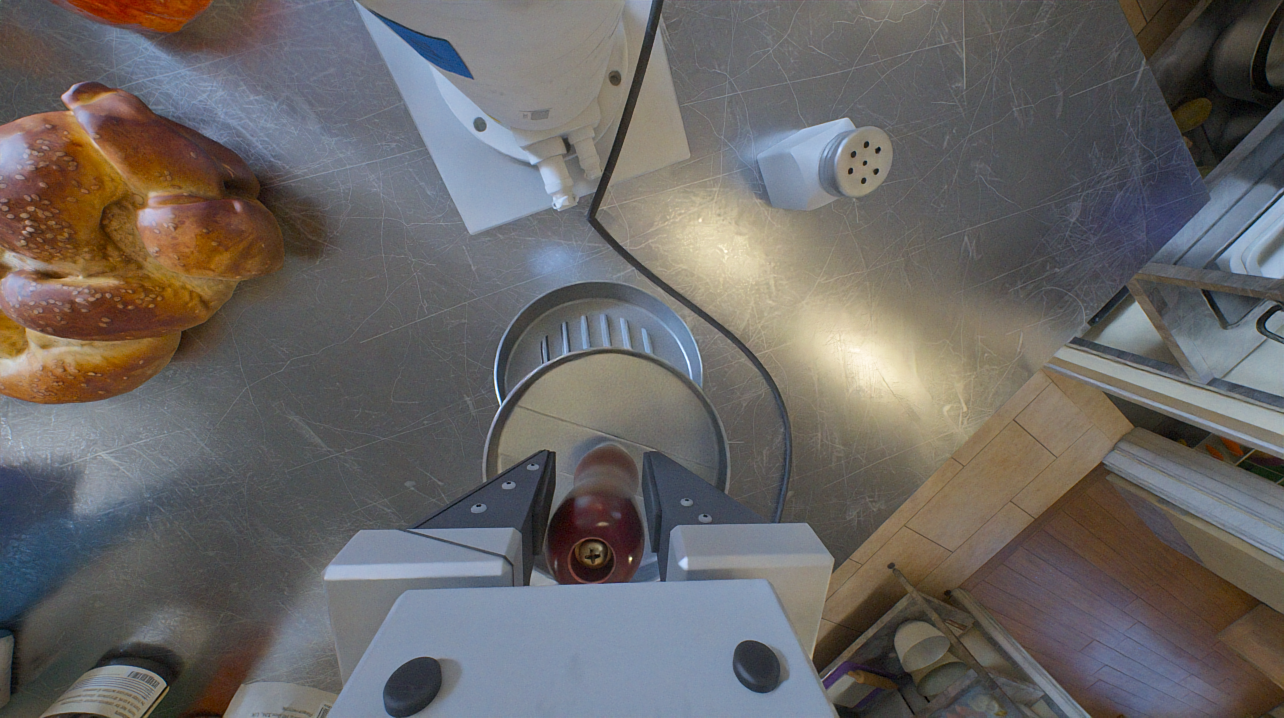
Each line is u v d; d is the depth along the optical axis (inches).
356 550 2.78
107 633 15.36
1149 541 97.83
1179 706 152.84
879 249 14.64
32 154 7.88
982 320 16.80
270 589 15.87
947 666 83.68
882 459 19.09
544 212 12.16
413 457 14.67
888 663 84.71
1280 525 61.16
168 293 9.56
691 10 10.80
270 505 14.43
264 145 10.35
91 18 8.17
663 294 13.87
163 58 9.39
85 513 13.35
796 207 11.77
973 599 88.83
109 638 15.46
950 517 79.78
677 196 12.66
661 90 11.03
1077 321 17.77
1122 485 80.71
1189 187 15.97
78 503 13.18
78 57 9.14
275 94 9.99
